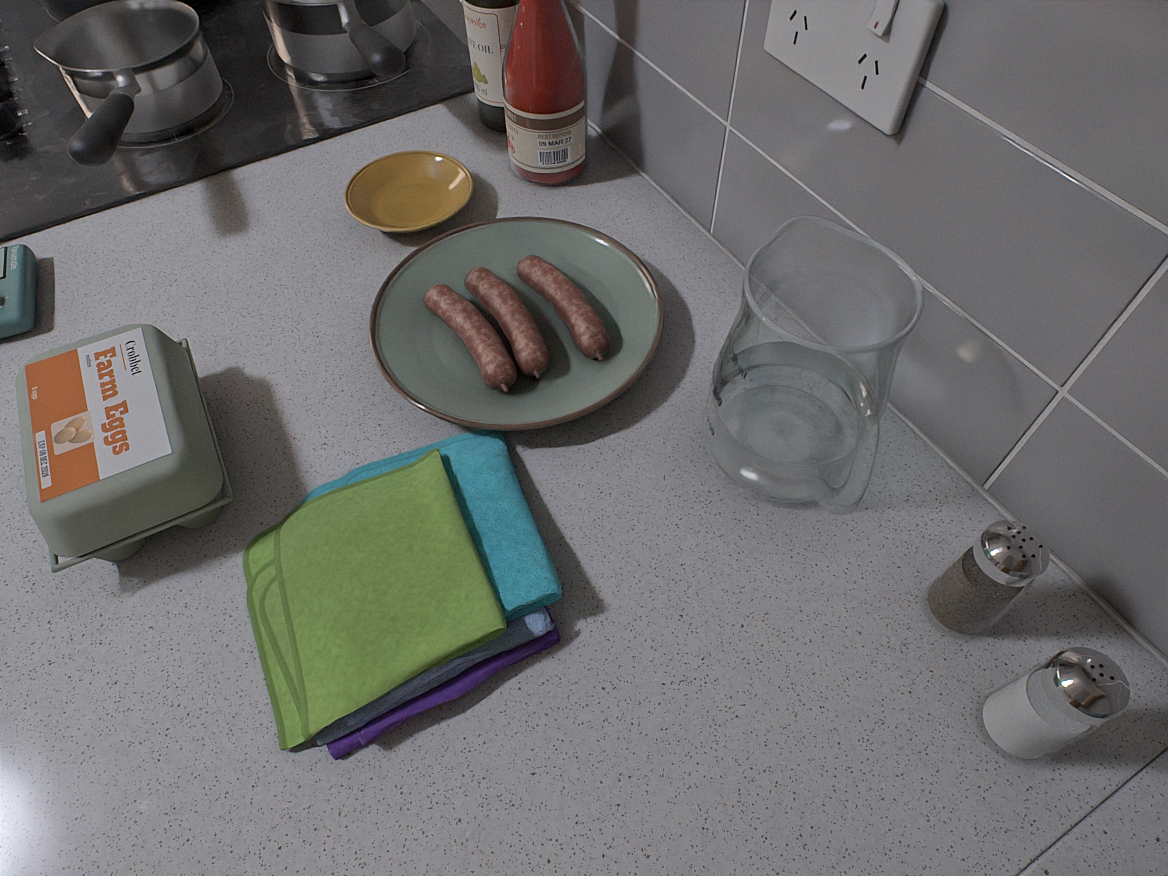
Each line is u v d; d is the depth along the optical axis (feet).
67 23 2.406
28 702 1.408
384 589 1.435
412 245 2.146
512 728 1.366
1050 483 1.472
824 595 1.507
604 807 1.288
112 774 1.332
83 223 2.224
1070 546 1.497
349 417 1.788
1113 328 1.230
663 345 1.907
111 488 1.414
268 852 1.257
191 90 2.394
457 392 1.779
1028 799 1.286
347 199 2.162
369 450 1.731
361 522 1.529
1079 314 1.266
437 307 1.878
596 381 1.780
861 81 1.415
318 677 1.362
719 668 1.424
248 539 1.601
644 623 1.478
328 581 1.452
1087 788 1.295
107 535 1.455
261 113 2.522
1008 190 1.282
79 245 2.166
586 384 1.782
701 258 2.095
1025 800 1.285
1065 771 1.311
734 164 1.907
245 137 2.441
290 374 1.869
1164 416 1.215
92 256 2.138
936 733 1.350
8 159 2.388
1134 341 1.205
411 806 1.293
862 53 1.386
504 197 2.267
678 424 1.761
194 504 1.503
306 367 1.882
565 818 1.279
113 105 2.092
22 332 1.953
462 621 1.383
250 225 2.208
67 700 1.409
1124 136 1.089
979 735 1.347
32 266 2.061
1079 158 1.158
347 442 1.745
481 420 1.688
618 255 2.004
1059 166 1.194
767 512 1.619
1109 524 1.395
